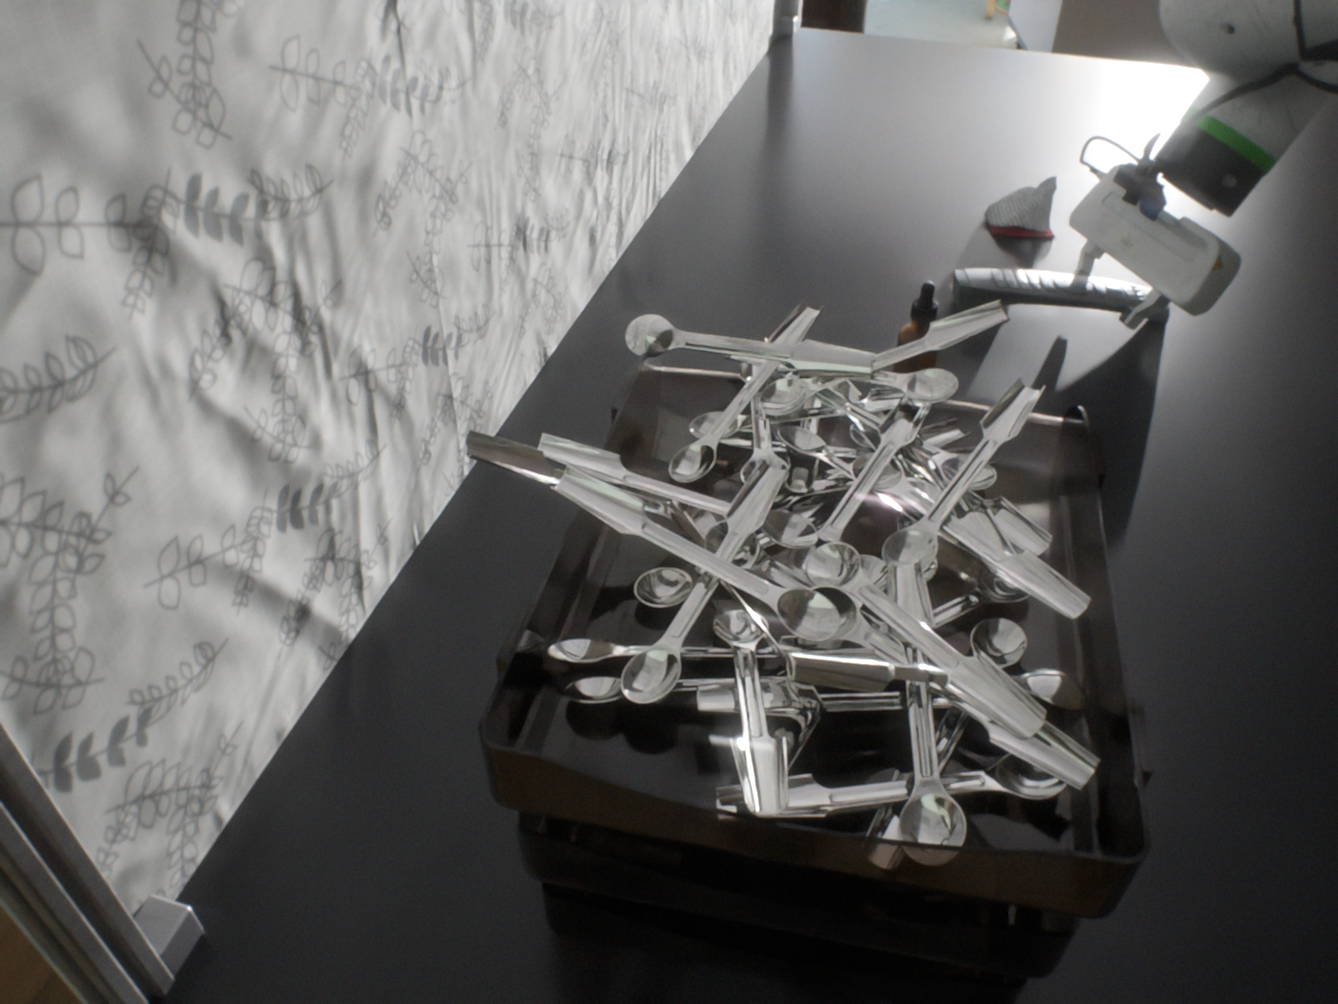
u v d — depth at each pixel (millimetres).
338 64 589
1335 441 932
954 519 525
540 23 853
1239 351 1051
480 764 658
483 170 803
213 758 596
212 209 510
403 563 796
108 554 484
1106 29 3826
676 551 487
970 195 1338
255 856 604
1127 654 732
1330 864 603
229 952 559
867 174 1385
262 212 549
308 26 555
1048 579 488
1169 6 892
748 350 604
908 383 583
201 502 545
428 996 543
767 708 446
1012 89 1668
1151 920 577
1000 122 1548
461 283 803
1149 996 543
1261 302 1132
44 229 412
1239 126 965
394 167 673
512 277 899
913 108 1588
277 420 600
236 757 620
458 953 561
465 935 570
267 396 586
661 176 1299
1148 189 998
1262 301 1134
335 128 599
